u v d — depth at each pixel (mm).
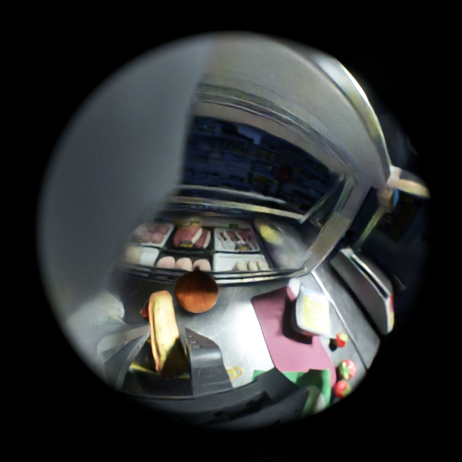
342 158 93
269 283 237
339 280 259
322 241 191
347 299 188
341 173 162
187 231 559
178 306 151
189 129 1326
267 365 85
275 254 523
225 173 2353
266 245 626
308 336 120
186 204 2186
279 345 112
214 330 131
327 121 51
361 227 1123
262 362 90
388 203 132
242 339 124
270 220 603
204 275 157
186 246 454
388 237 622
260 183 2207
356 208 144
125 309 105
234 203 239
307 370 64
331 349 85
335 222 160
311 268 261
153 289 161
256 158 1847
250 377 68
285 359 89
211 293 137
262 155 1831
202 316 148
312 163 2066
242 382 61
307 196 2645
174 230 589
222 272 232
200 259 468
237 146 1682
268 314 166
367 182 106
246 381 63
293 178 2211
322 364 65
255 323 151
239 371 77
